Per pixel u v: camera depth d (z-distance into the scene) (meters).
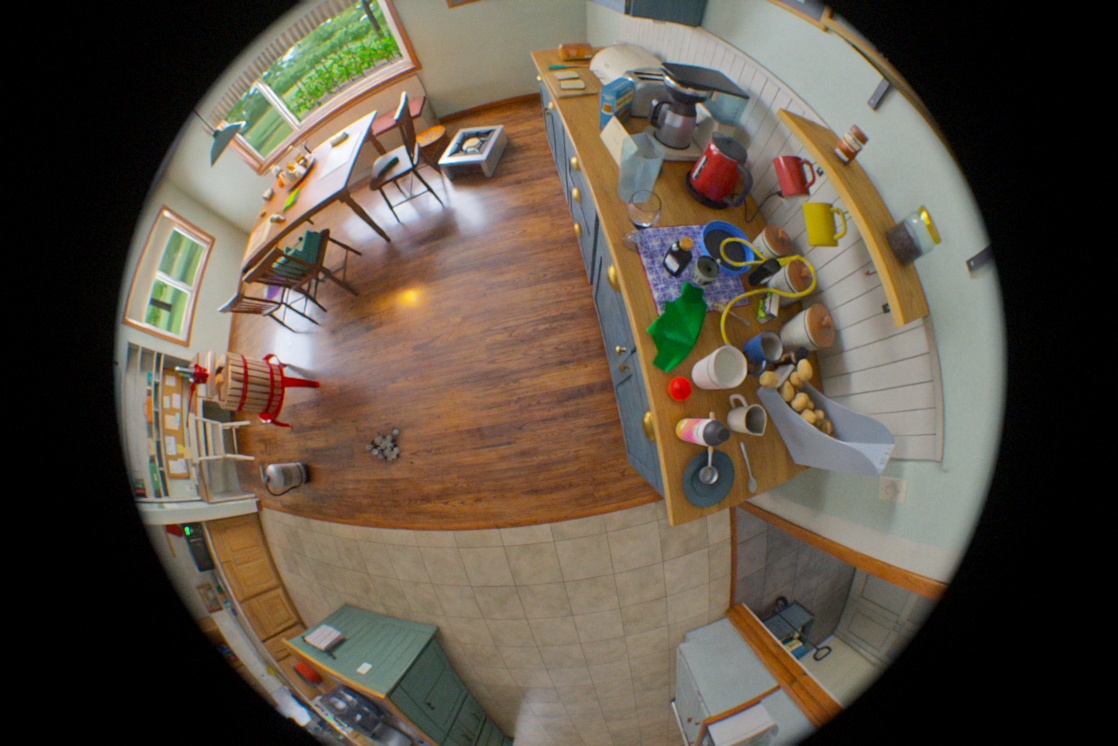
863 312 0.436
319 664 0.502
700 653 1.003
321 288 1.866
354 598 1.411
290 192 1.201
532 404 1.611
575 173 1.114
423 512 1.535
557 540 1.474
